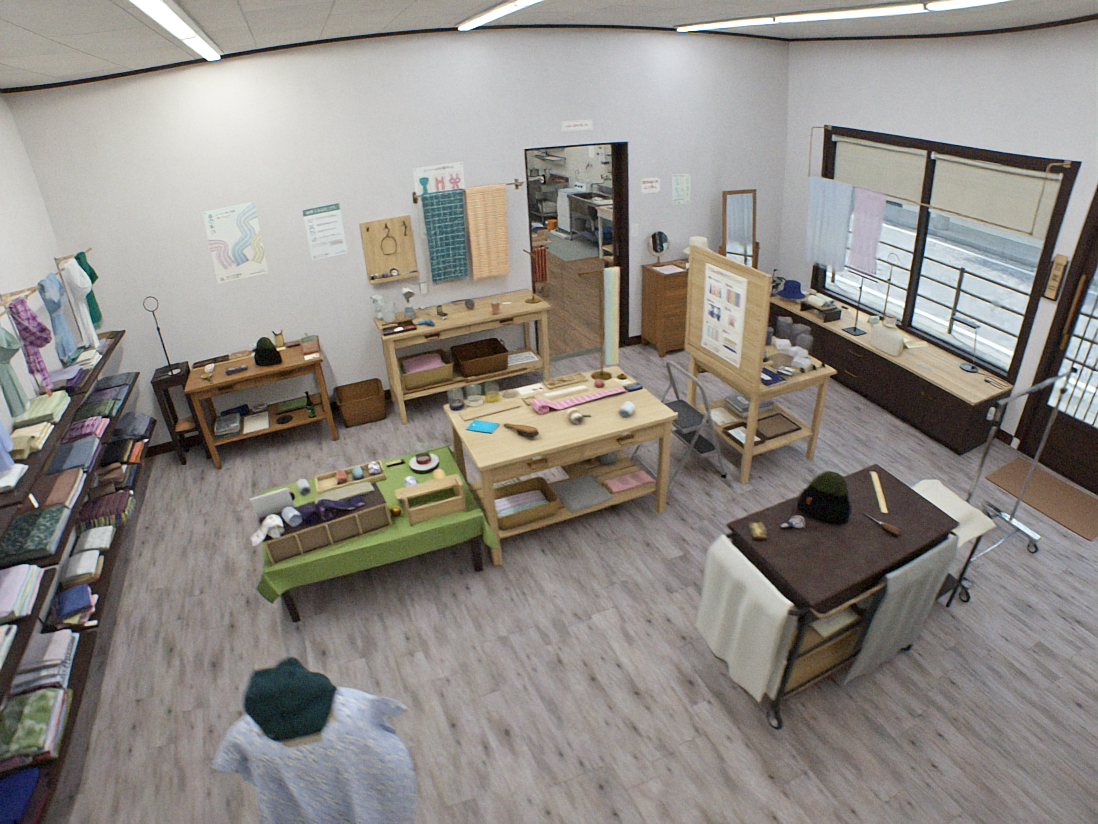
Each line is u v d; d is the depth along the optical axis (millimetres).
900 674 2630
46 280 3039
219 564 3647
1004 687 2448
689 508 3939
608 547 3669
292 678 1392
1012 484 3805
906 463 4169
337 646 3072
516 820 2214
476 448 3343
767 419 4360
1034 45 3290
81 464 3076
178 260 4278
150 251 4155
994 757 2162
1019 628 2734
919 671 2623
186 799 2240
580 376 4024
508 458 3241
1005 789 2040
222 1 2124
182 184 4037
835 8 3126
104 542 3179
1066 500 3579
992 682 2484
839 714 2497
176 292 4379
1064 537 3276
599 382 3860
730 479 4180
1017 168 3644
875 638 2316
